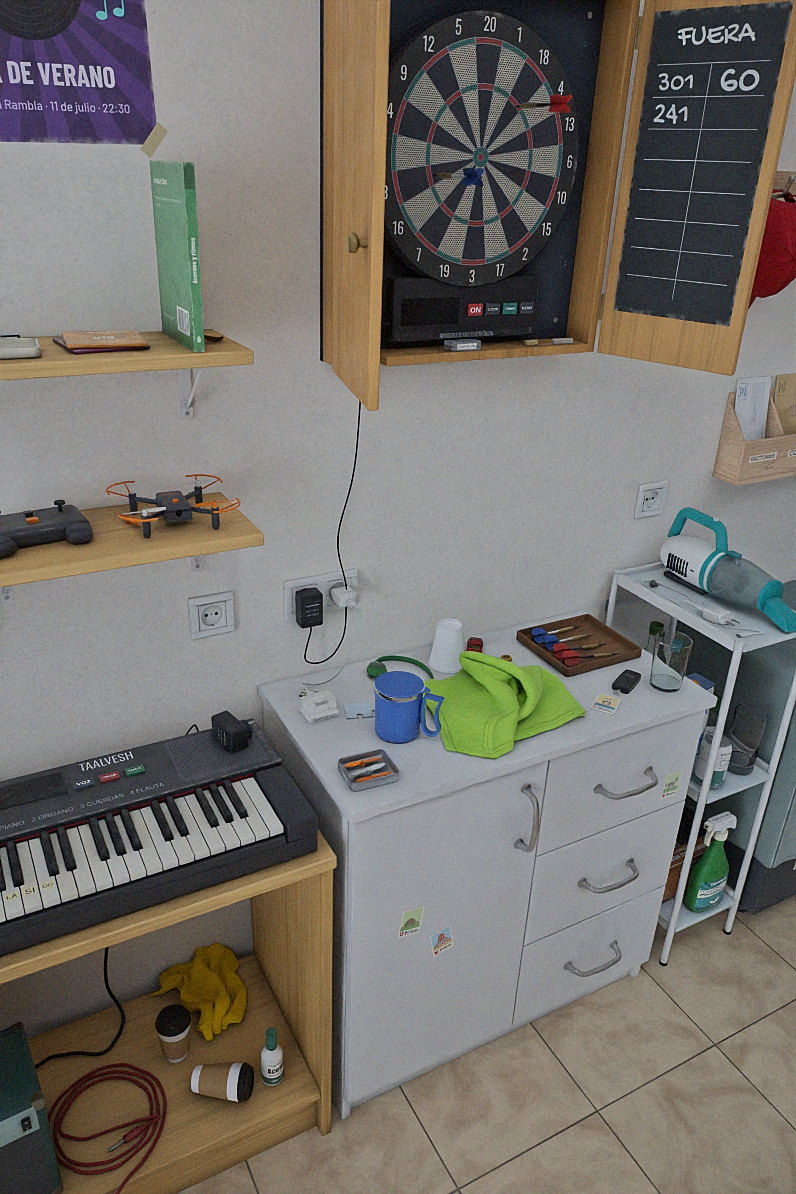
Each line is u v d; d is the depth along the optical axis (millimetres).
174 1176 1589
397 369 1570
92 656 1513
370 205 1089
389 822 1435
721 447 2045
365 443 1600
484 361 1652
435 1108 1778
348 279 1245
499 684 1606
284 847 1359
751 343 1971
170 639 1572
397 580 1763
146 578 1502
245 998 1819
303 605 1623
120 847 1284
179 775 1429
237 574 1583
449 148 1400
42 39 1131
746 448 1991
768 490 2210
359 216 1151
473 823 1539
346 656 1779
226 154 1292
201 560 1534
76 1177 1507
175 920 1289
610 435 1880
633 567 2051
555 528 1913
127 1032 1760
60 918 1212
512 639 1903
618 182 1633
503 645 1878
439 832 1505
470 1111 1775
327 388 1520
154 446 1416
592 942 1893
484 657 1660
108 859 1275
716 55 1368
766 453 2032
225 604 1586
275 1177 1645
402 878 1508
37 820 1320
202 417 1435
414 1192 1630
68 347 1160
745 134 1375
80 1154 1542
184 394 1402
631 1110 1790
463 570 1835
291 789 1421
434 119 1370
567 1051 1905
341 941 1552
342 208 1248
